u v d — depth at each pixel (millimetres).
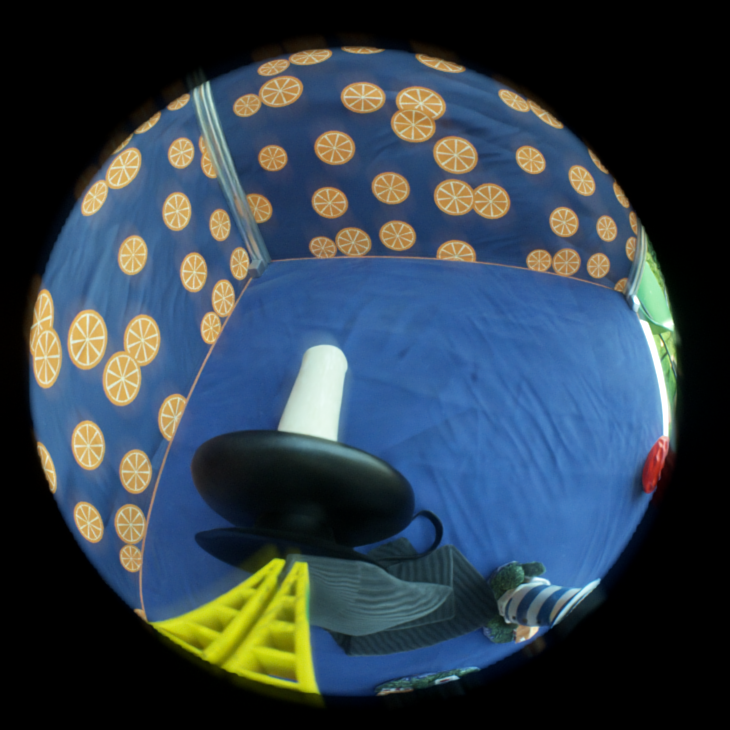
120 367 207
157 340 252
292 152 270
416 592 117
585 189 199
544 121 143
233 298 374
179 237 256
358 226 351
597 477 183
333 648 148
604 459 189
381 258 381
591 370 241
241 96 190
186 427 282
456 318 305
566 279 318
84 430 161
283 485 125
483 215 295
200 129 215
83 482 148
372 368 287
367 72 163
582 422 216
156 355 253
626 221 188
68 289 130
